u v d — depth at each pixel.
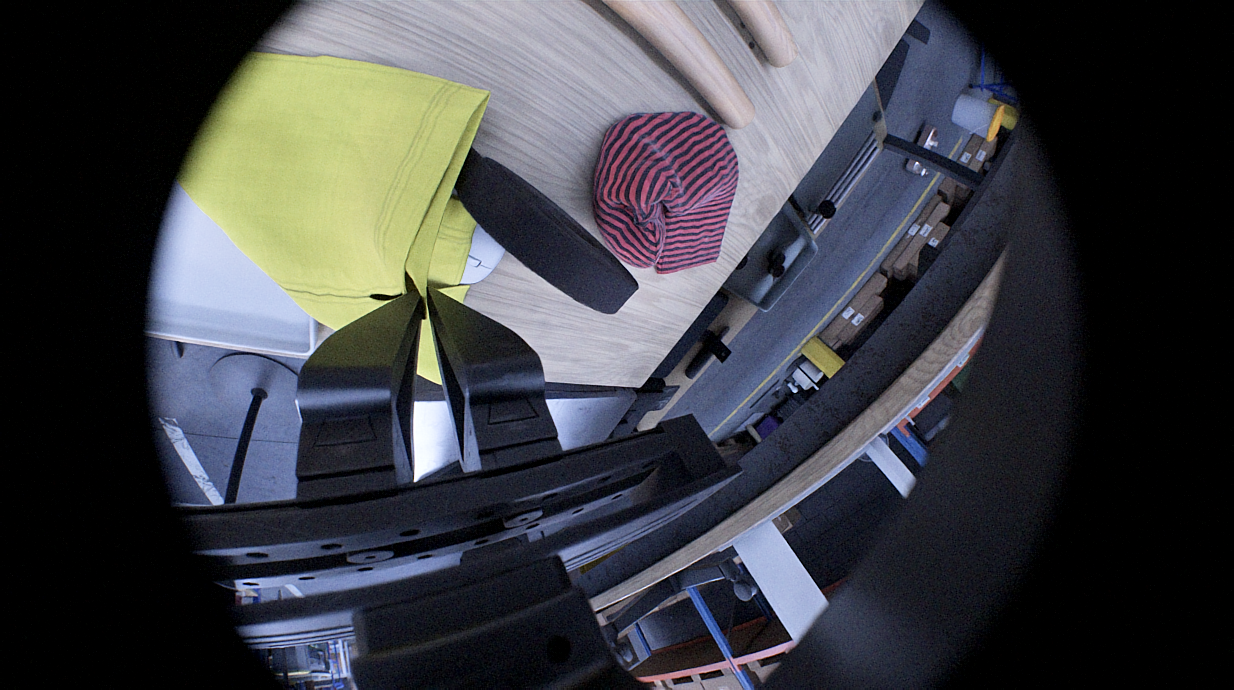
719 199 0.246
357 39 0.088
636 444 0.080
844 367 0.345
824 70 0.200
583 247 0.125
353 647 4.493
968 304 0.217
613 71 0.155
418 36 0.102
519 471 0.062
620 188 0.171
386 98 0.103
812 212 0.857
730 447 3.345
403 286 0.105
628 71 0.158
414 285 0.119
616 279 0.134
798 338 2.338
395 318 0.079
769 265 0.987
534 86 0.144
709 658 2.930
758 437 3.325
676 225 0.251
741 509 0.377
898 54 0.804
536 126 0.161
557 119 0.163
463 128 0.107
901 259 2.069
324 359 0.052
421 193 0.103
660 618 4.613
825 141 0.261
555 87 0.149
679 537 0.489
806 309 2.026
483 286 0.219
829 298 2.102
